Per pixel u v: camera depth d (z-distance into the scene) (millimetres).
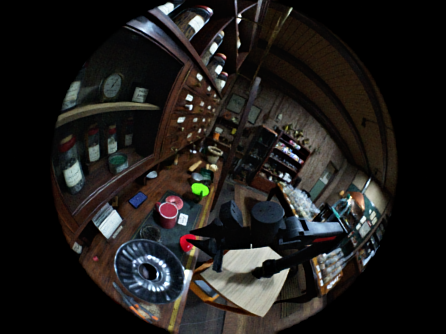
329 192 3140
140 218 349
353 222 1412
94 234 126
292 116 2433
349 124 1052
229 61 647
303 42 381
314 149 2662
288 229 182
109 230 186
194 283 562
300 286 627
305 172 2986
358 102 457
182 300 133
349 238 1227
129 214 327
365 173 1489
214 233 244
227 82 904
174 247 326
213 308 375
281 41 601
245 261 384
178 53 167
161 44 98
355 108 629
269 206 188
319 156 2664
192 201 599
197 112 607
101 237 148
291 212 1240
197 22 92
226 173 1378
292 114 2409
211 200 678
